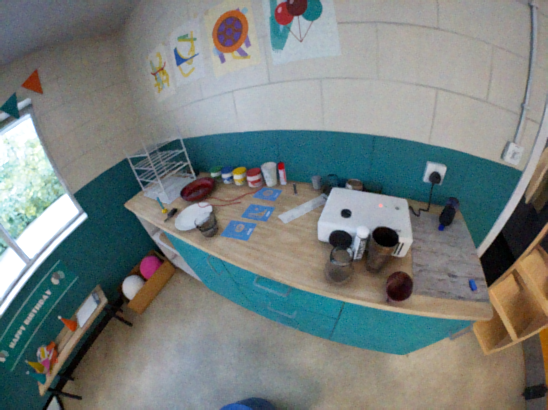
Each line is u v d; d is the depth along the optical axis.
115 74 0.792
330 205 0.593
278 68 0.609
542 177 0.570
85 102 0.659
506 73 0.225
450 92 0.398
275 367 0.869
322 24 0.433
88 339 0.734
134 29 0.587
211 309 1.225
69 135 0.624
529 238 0.758
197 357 0.901
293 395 0.712
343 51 0.481
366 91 0.547
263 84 0.678
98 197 0.966
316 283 0.481
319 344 0.973
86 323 0.630
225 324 1.125
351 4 0.346
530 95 0.193
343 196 0.625
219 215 0.777
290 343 0.999
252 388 0.753
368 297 0.421
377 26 0.371
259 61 0.609
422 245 0.516
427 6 0.242
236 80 0.703
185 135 1.062
